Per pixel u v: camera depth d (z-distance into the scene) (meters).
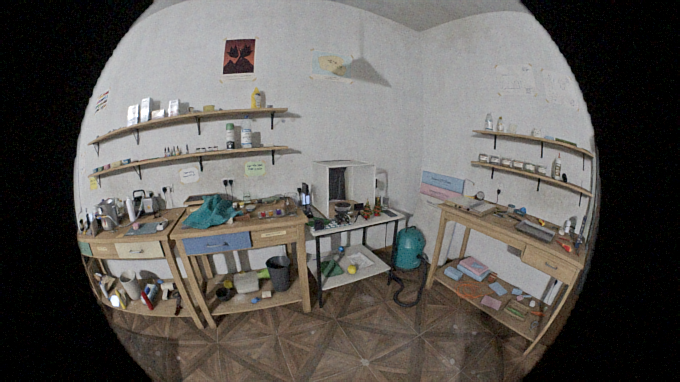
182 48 1.139
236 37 1.328
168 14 0.885
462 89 1.753
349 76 1.842
